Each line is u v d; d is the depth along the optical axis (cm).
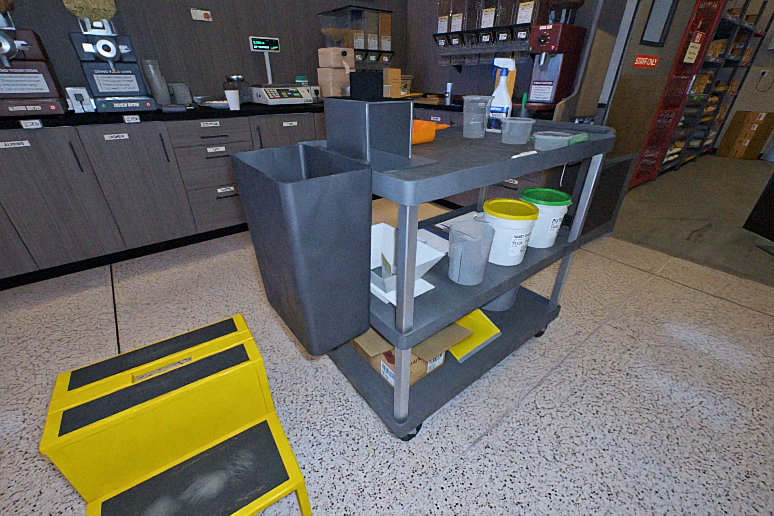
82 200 191.3
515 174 82.2
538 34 212.4
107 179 194.6
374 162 85.4
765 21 476.4
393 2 326.9
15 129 166.6
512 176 81.7
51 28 200.3
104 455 74.2
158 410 77.2
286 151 86.5
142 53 229.3
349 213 67.0
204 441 88.3
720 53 401.7
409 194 62.6
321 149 82.1
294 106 253.6
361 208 68.5
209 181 228.7
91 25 185.0
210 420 86.6
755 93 503.2
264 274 89.3
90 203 194.0
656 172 400.0
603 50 211.6
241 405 90.4
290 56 288.0
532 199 120.4
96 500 76.8
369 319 85.5
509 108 132.5
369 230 72.5
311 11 284.7
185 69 247.1
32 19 194.7
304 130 256.3
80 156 183.7
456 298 98.5
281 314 88.8
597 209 223.3
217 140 222.1
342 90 277.7
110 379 80.5
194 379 80.2
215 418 87.3
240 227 262.3
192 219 231.2
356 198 66.6
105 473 76.0
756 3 477.9
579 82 209.5
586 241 240.8
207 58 252.7
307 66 299.9
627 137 210.6
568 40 210.4
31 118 171.4
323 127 264.9
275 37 275.4
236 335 94.3
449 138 124.0
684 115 443.5
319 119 260.3
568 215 276.1
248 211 80.3
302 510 86.2
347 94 277.4
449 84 268.4
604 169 202.7
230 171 234.6
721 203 334.6
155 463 82.5
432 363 115.9
